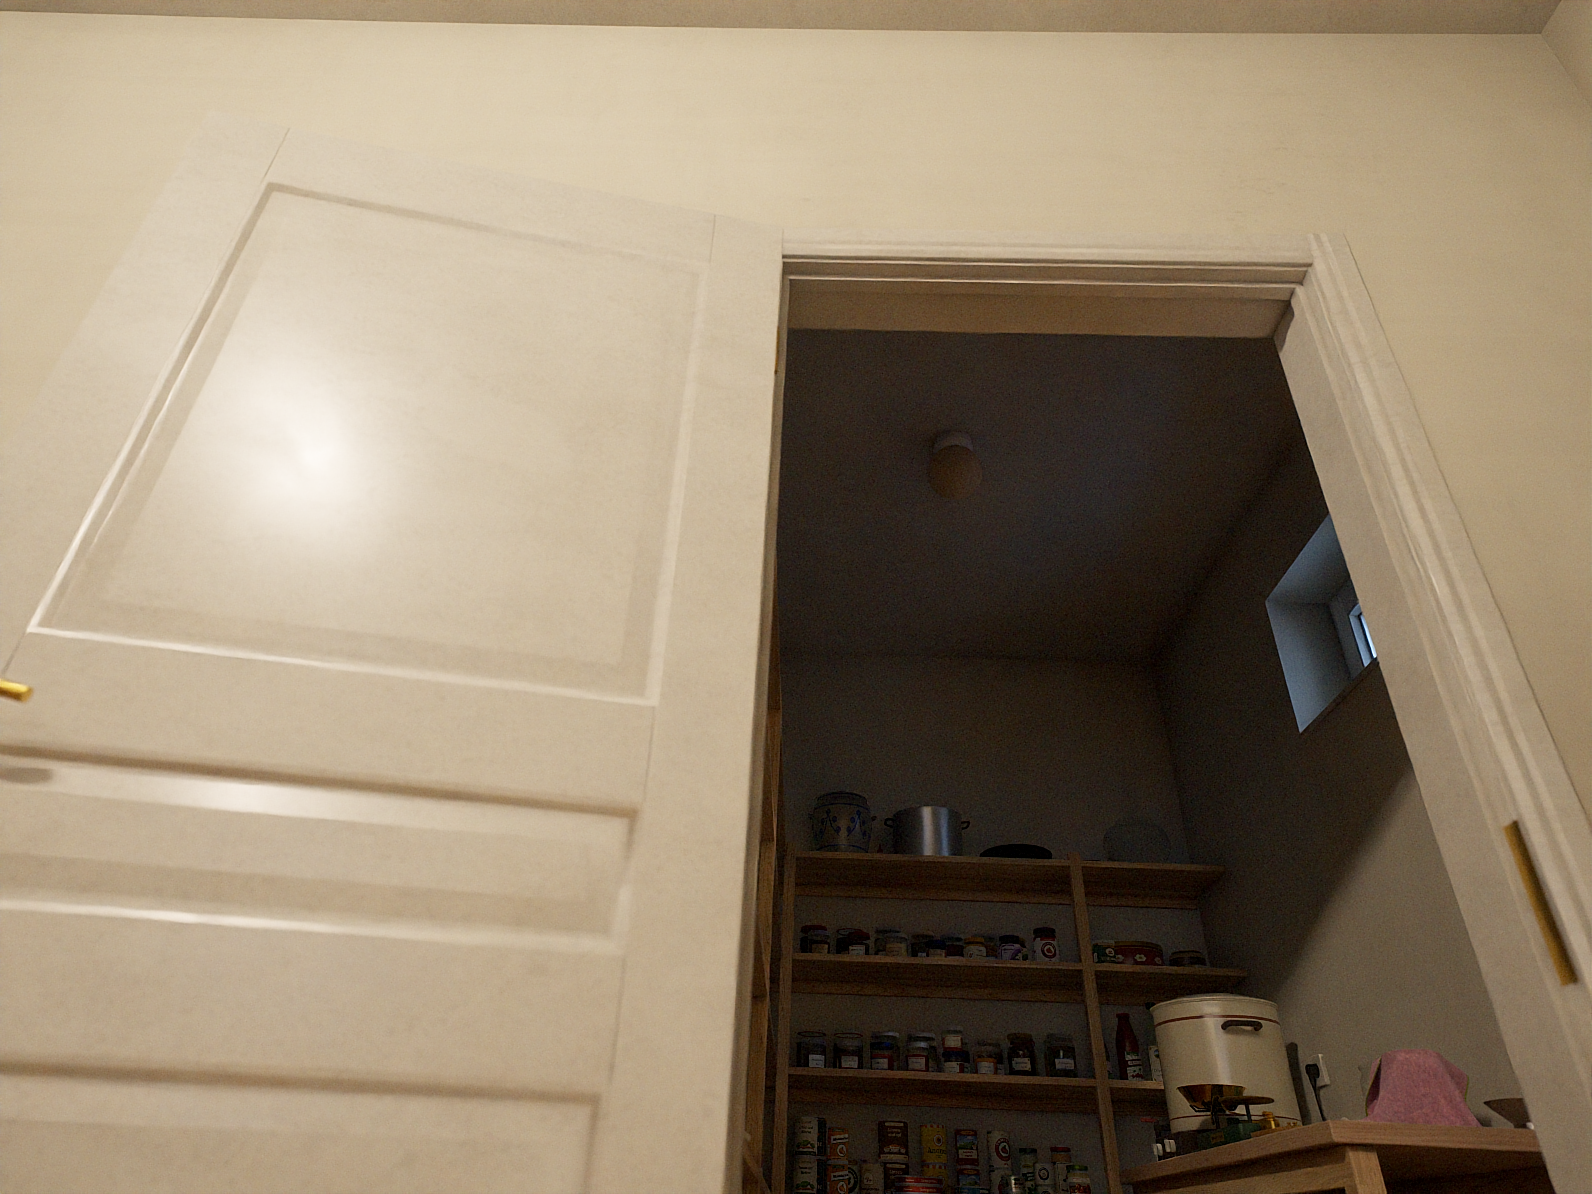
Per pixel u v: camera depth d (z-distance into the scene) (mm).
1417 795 2462
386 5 2146
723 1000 1014
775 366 1565
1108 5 2095
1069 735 4198
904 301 1810
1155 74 2054
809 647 4368
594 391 1413
